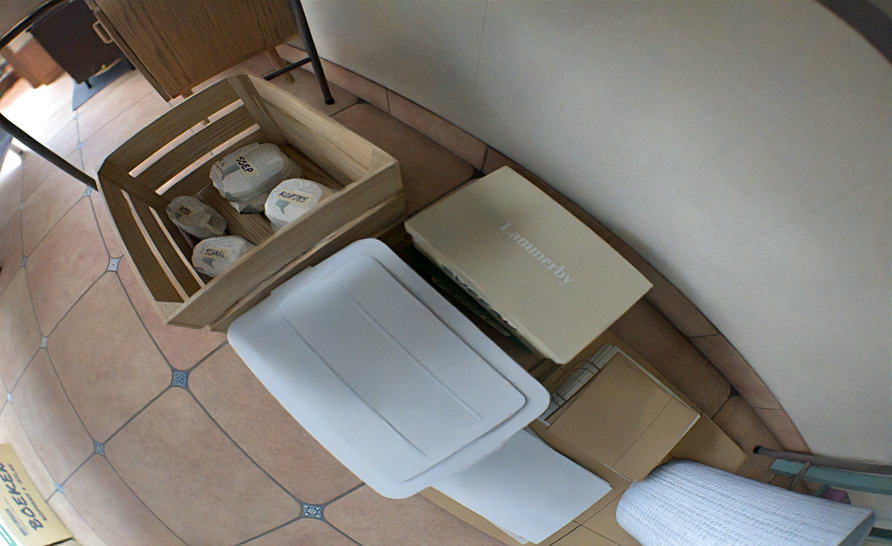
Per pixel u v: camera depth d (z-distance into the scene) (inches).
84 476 19.50
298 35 27.60
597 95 14.83
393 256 20.18
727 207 14.08
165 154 22.76
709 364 24.91
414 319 18.91
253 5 20.29
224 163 25.71
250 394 24.18
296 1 18.19
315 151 27.07
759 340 18.17
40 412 21.44
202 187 29.42
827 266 10.37
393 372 17.98
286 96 19.16
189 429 22.87
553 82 16.11
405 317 18.94
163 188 30.45
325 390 17.59
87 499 18.30
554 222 19.26
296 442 23.05
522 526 19.50
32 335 24.56
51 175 32.59
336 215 17.88
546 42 13.65
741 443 22.10
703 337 23.51
